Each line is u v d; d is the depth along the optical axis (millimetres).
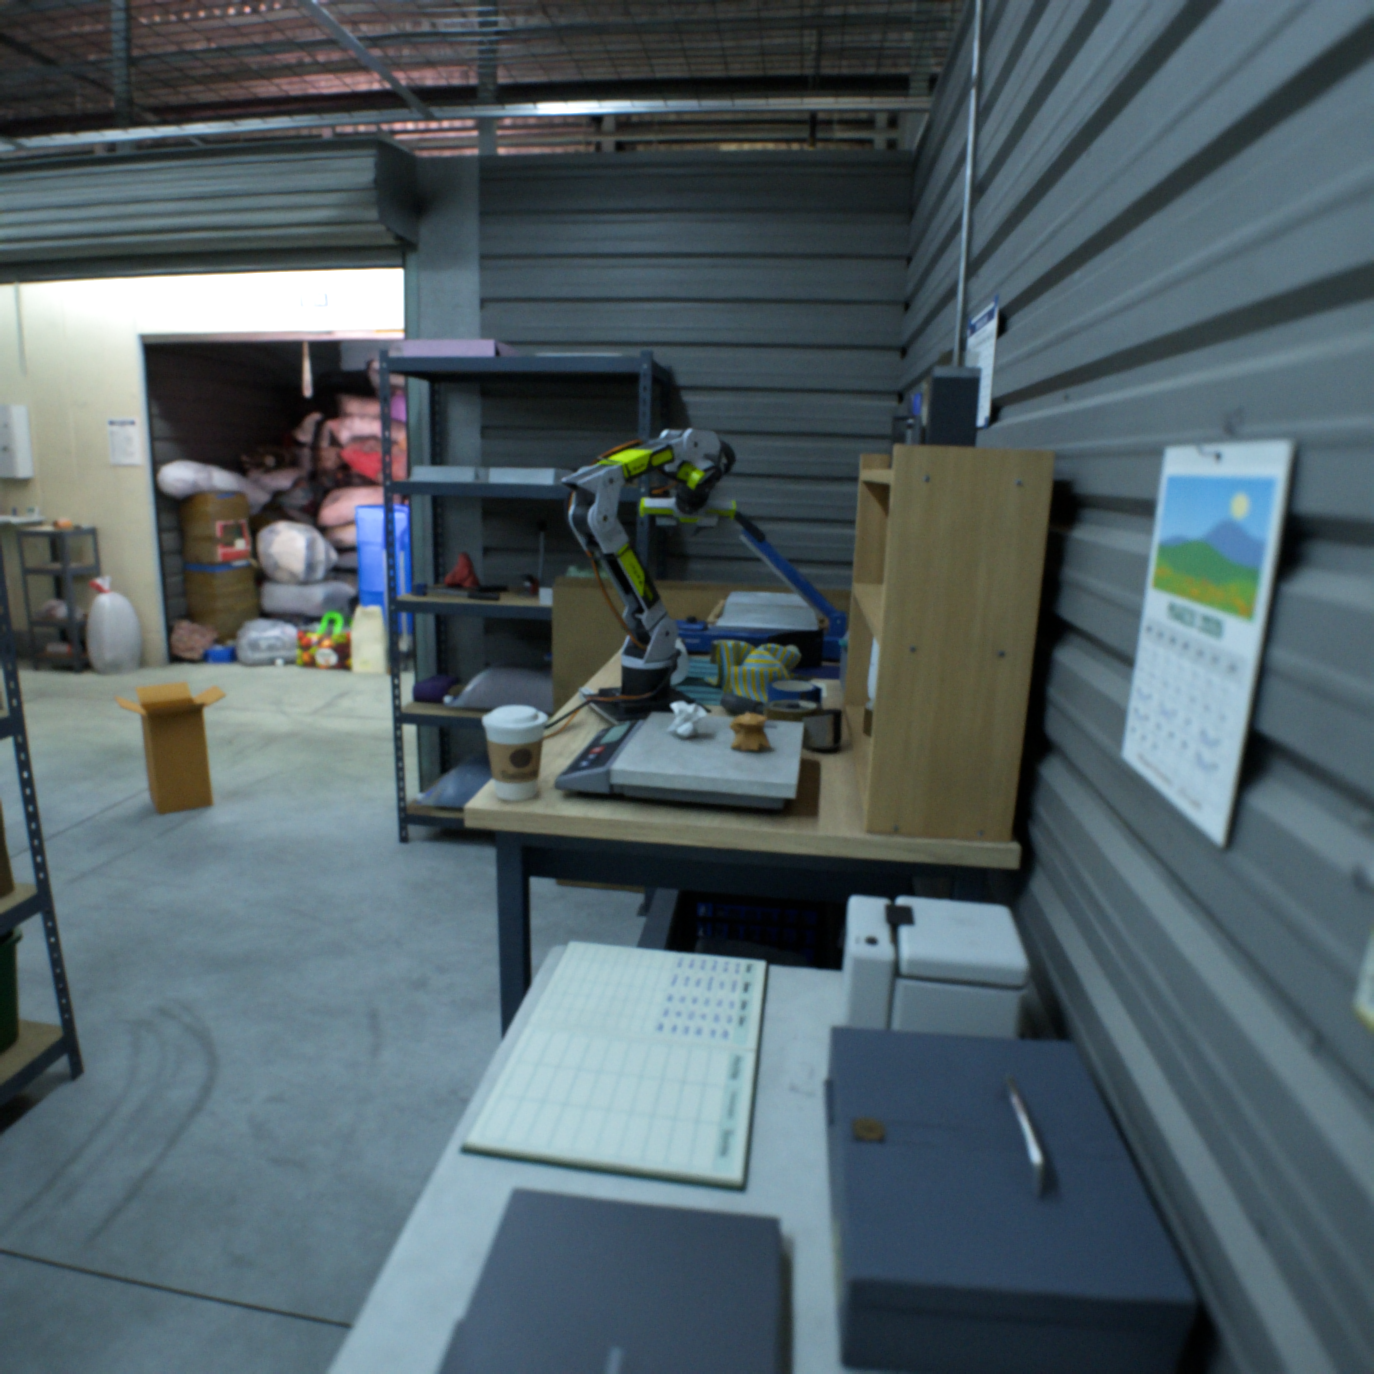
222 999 2271
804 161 3012
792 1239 734
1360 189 510
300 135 5335
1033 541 1081
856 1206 659
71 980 2312
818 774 1415
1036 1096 784
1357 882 415
